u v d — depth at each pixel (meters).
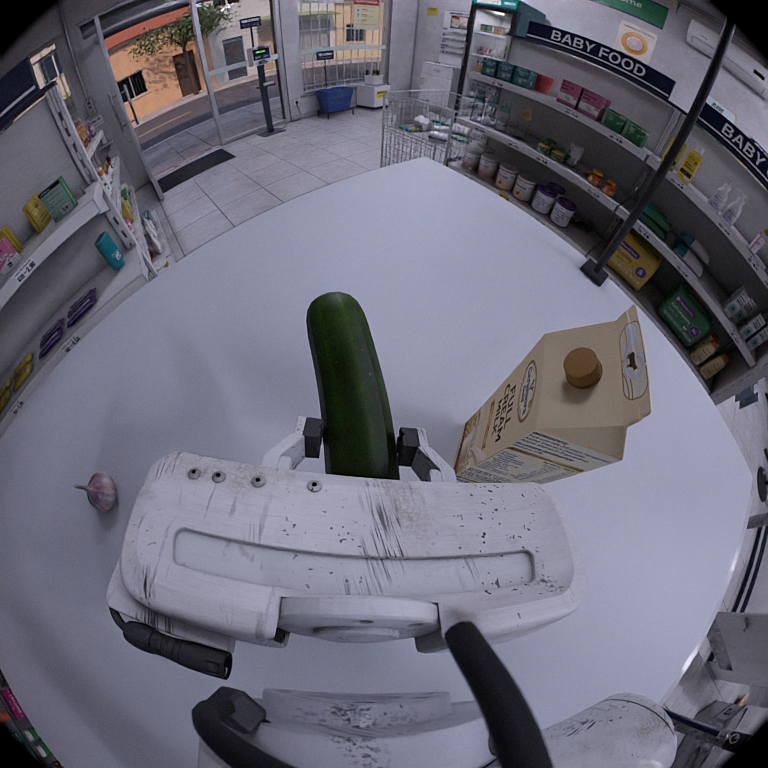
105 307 0.502
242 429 0.359
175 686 0.197
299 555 0.095
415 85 3.141
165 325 0.425
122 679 0.176
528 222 0.580
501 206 0.599
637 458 0.356
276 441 0.356
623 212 0.796
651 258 0.836
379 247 0.505
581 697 0.202
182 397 0.373
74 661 0.158
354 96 2.966
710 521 0.299
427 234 0.528
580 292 0.492
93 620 0.212
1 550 0.196
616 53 0.398
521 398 0.195
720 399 0.732
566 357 0.152
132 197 1.266
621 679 0.203
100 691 0.147
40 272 0.390
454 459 0.353
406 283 0.469
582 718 0.082
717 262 0.670
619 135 0.603
